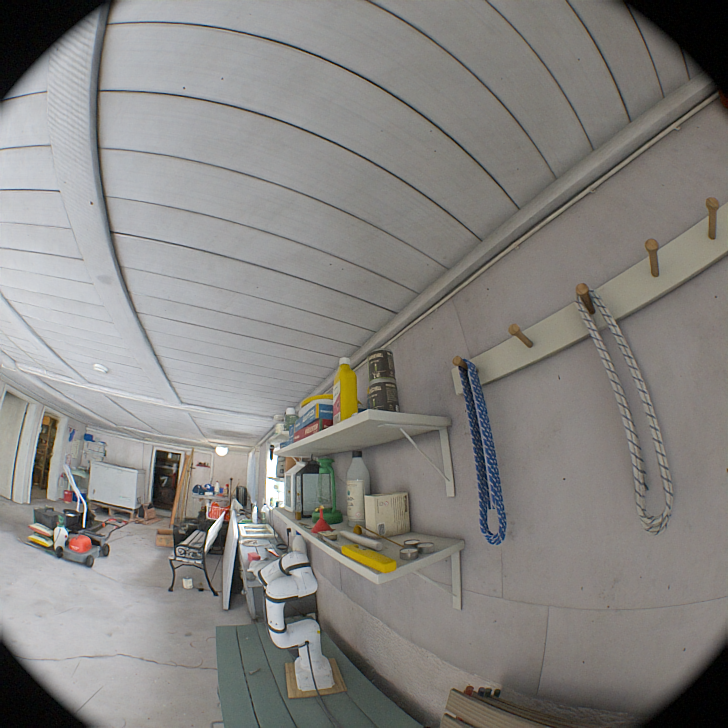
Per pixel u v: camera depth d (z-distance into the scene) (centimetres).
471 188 38.1
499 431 43.9
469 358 54.8
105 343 74.6
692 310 13.8
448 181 37.2
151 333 74.9
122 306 55.0
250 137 26.4
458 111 23.7
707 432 10.6
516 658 19.7
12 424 113.6
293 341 91.3
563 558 24.4
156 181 27.9
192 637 71.8
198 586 145.4
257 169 32.6
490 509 40.6
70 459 246.3
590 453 27.1
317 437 63.8
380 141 30.1
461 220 45.8
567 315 33.2
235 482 504.9
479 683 21.0
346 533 54.0
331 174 36.0
